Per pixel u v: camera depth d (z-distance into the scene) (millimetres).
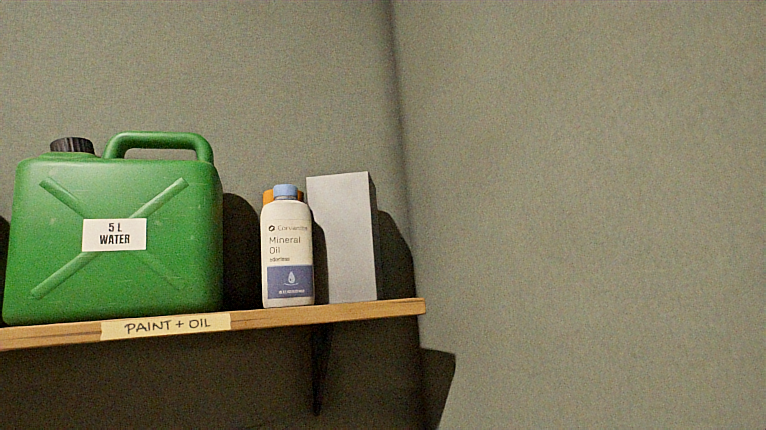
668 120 308
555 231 425
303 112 798
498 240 523
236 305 697
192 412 647
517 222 485
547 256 437
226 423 658
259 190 745
